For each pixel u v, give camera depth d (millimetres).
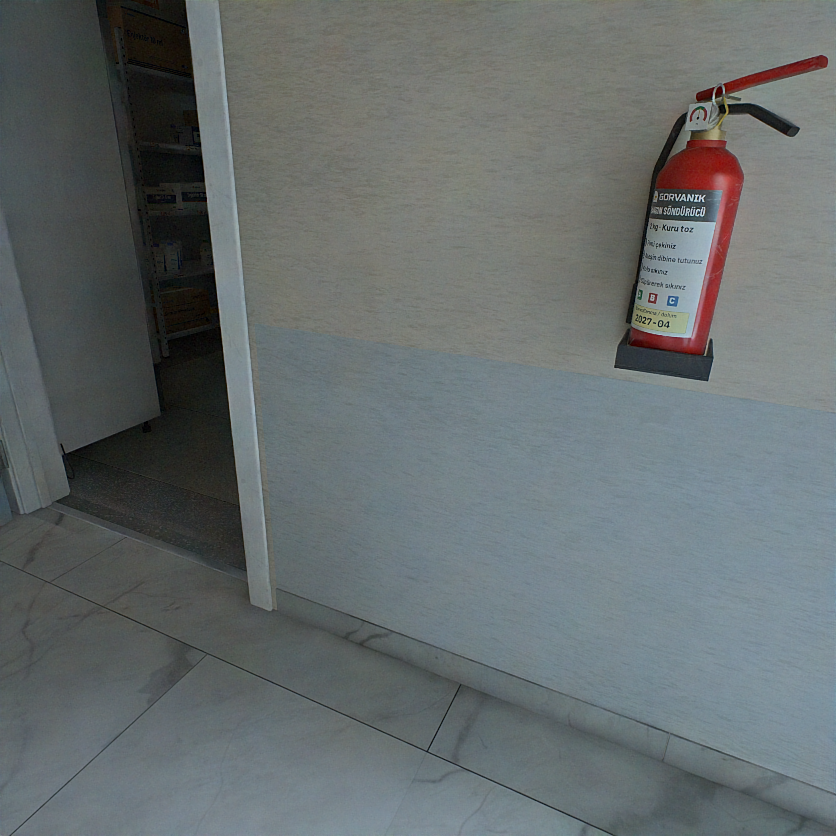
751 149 775
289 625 1499
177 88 3692
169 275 3578
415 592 1311
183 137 3614
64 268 2083
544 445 1051
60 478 2031
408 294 1065
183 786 1093
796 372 842
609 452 1003
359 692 1309
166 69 3347
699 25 754
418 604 1320
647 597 1067
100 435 2346
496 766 1152
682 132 802
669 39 773
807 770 1049
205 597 1589
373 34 934
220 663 1374
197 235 4297
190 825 1027
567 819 1059
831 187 753
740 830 1052
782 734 1046
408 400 1143
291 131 1054
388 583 1338
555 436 1036
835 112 726
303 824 1035
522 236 942
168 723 1218
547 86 853
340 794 1089
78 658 1373
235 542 1835
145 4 3580
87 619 1495
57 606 1536
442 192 974
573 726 1240
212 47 1048
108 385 2337
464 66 892
